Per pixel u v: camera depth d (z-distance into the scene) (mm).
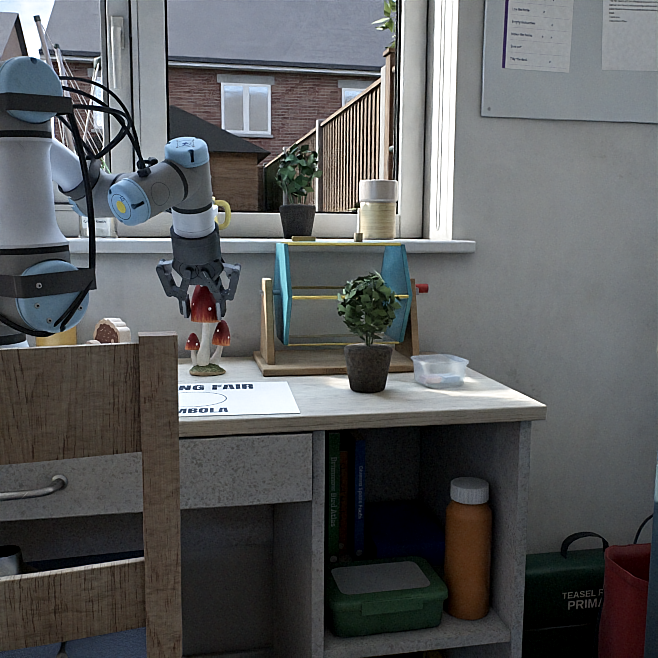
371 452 1513
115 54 1477
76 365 610
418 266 1514
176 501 660
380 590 1107
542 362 1597
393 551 1307
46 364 601
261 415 989
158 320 1426
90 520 1410
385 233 1481
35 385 602
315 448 1014
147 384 629
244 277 1448
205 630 1526
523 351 1585
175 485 656
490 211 1529
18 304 871
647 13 1532
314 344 1299
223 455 971
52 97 868
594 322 1609
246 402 1058
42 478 930
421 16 1629
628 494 1682
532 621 1524
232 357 1435
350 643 1077
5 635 645
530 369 1594
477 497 1122
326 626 1123
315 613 1045
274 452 984
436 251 1477
